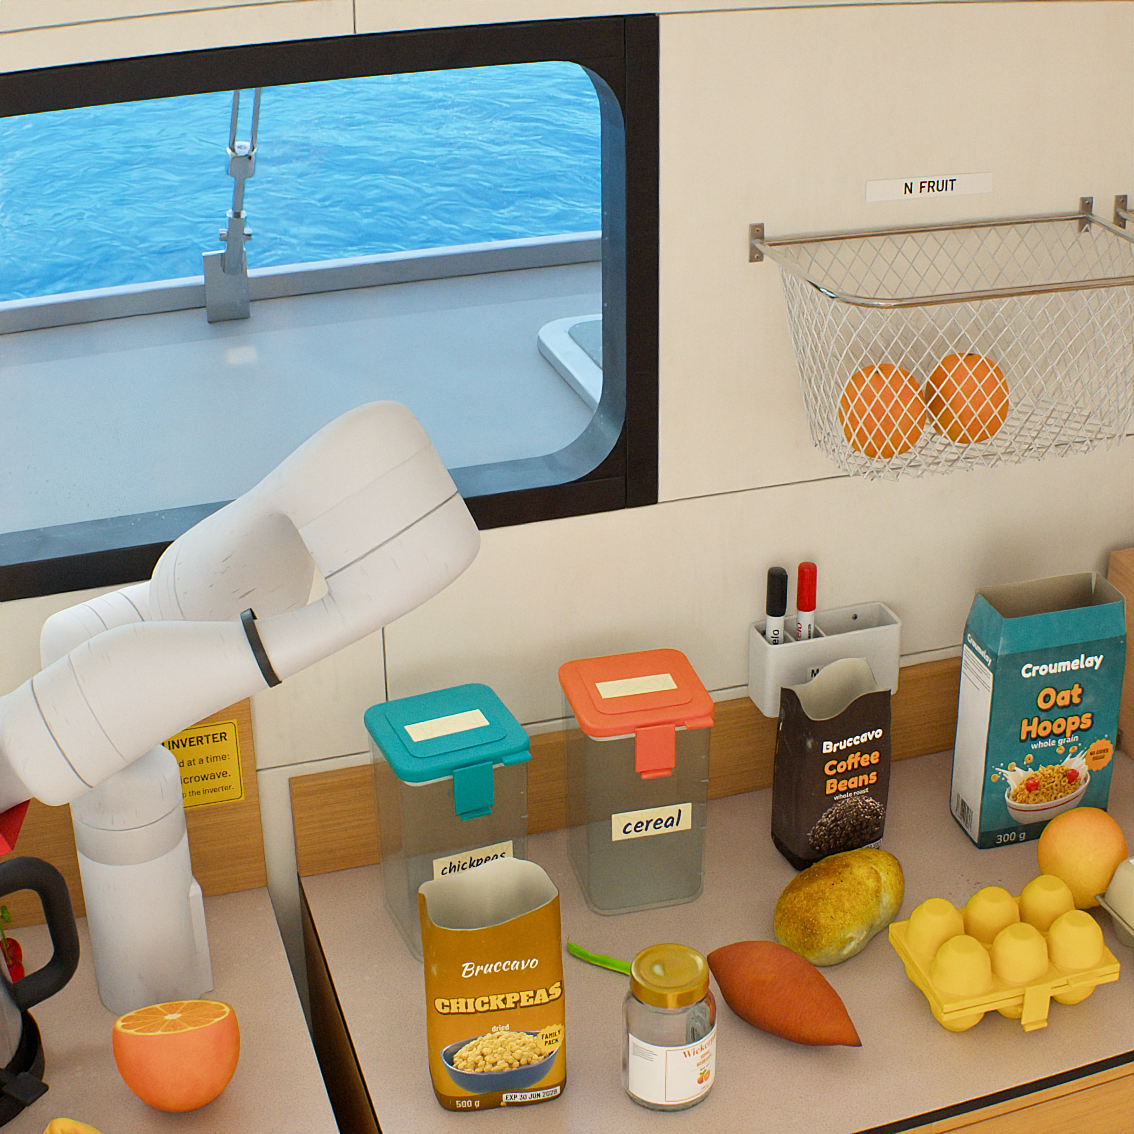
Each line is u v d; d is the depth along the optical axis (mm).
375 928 1593
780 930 1544
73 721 1022
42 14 1339
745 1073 1417
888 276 1646
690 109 1531
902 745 1819
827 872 1567
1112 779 1784
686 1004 1345
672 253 1573
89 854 1424
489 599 1637
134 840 1413
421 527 1038
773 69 1541
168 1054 1324
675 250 1573
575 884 1650
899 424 1543
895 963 1537
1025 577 1814
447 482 1065
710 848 1697
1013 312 1700
